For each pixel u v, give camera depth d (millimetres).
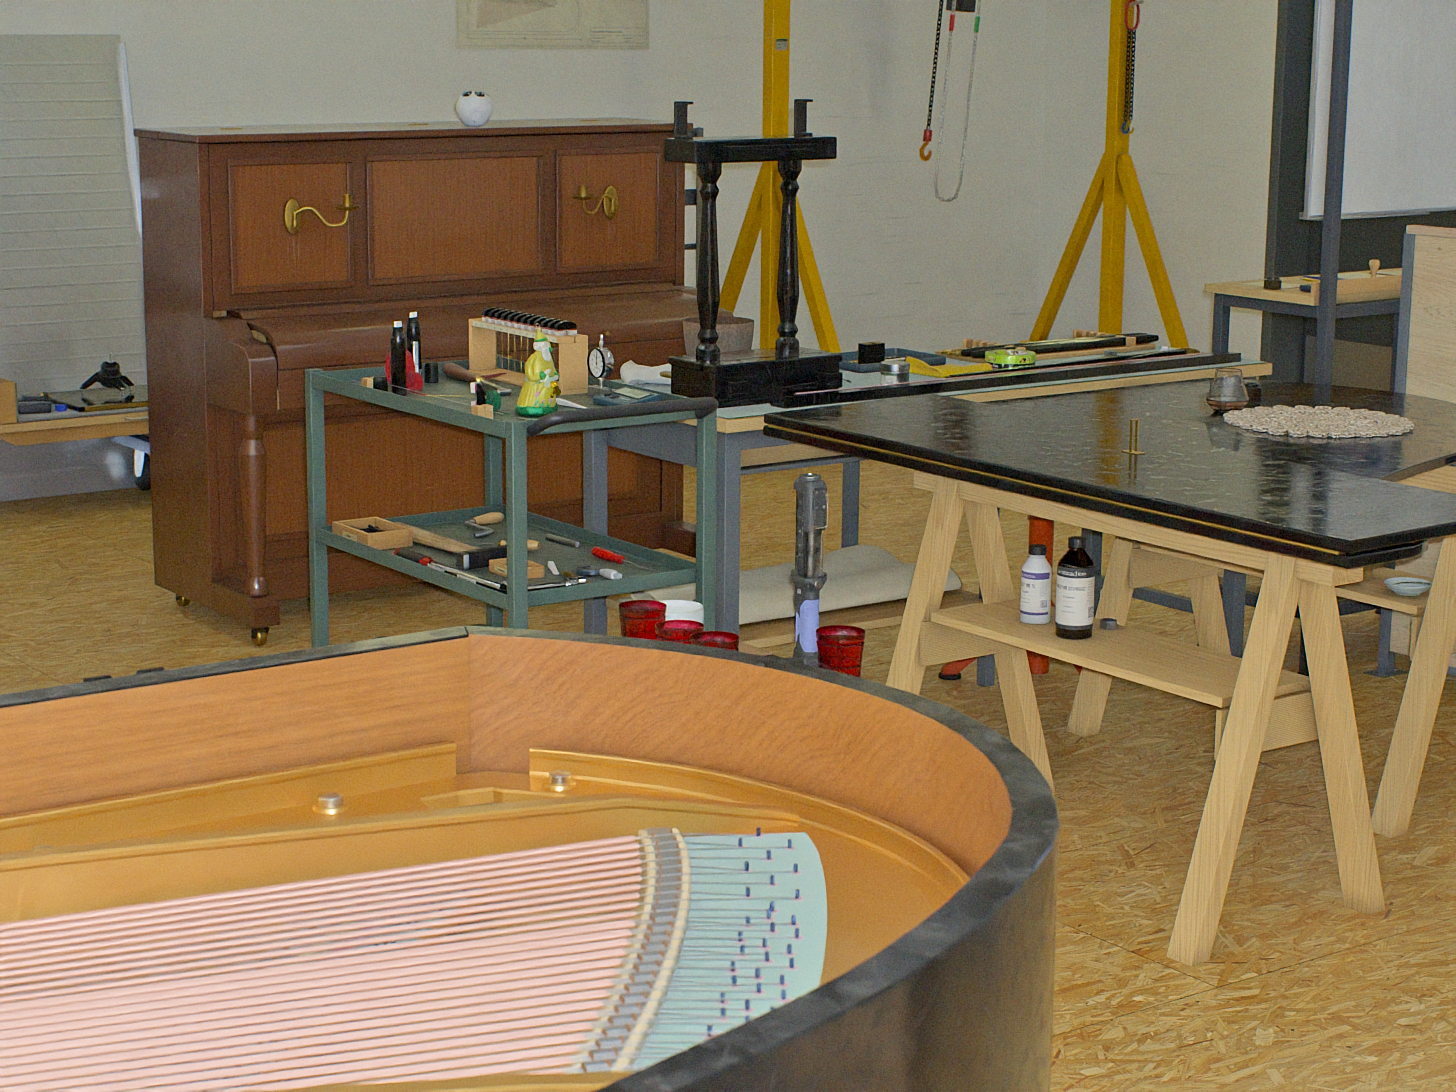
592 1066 1689
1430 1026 4275
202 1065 1683
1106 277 10724
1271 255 10288
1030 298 11388
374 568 7074
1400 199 6420
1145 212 10571
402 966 1863
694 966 1899
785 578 5960
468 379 5248
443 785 2380
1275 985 4447
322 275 6834
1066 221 11209
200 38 8964
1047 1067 1881
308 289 6813
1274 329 10350
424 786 2376
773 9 9503
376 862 2076
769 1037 1483
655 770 2365
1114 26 10526
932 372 5983
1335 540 4154
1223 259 10504
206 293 6653
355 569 7041
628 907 1987
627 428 5775
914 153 10874
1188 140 10584
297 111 9220
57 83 8659
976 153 11069
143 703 2230
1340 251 10239
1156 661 4828
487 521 5436
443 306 6977
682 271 7496
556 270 7248
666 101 10115
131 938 1905
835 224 10697
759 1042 1475
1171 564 5979
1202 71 10481
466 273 7081
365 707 2358
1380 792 5278
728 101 10284
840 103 10606
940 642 5228
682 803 2184
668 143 5481
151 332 6925
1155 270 10516
